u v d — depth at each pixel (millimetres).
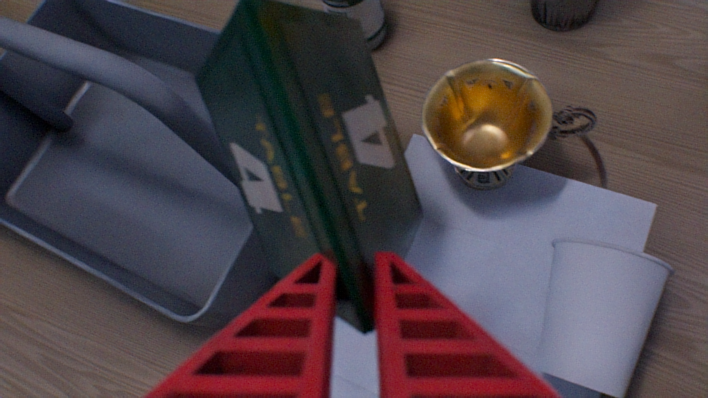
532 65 495
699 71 458
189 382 80
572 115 369
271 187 149
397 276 125
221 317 399
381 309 103
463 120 439
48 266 528
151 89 304
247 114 141
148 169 541
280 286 113
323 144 125
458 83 414
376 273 124
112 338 484
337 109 142
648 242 415
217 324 408
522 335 409
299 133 116
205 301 473
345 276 122
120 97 586
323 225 119
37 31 323
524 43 506
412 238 183
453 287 434
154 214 519
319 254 130
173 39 521
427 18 541
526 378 81
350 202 132
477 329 96
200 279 482
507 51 507
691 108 448
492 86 418
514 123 426
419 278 117
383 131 183
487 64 408
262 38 113
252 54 117
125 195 535
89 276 514
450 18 535
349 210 130
